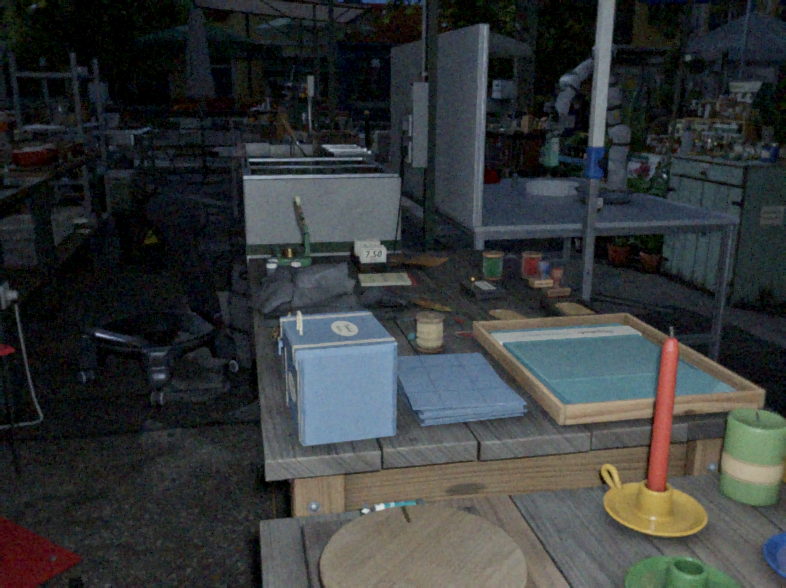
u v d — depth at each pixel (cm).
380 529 73.9
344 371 95.3
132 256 560.3
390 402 98.1
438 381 112.3
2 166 446.9
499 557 69.6
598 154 206.9
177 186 1019.7
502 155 1233.4
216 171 1189.9
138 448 271.4
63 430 285.6
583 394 108.9
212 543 214.7
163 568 203.4
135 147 935.1
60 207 597.9
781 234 449.4
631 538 84.1
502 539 72.4
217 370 347.6
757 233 446.0
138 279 514.9
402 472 103.3
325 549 70.6
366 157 402.8
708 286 473.1
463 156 302.5
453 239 663.4
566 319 142.4
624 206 350.2
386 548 70.8
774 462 89.3
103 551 210.8
